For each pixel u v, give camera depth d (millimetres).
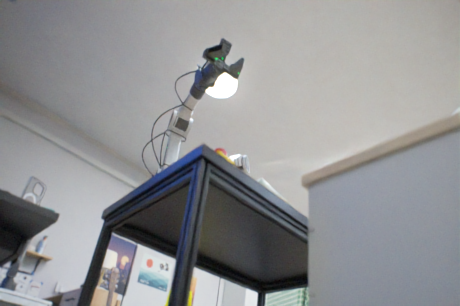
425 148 595
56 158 3882
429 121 3491
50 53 3204
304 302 2105
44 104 3821
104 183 4277
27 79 3517
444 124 576
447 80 3044
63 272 3621
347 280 593
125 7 2742
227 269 1447
